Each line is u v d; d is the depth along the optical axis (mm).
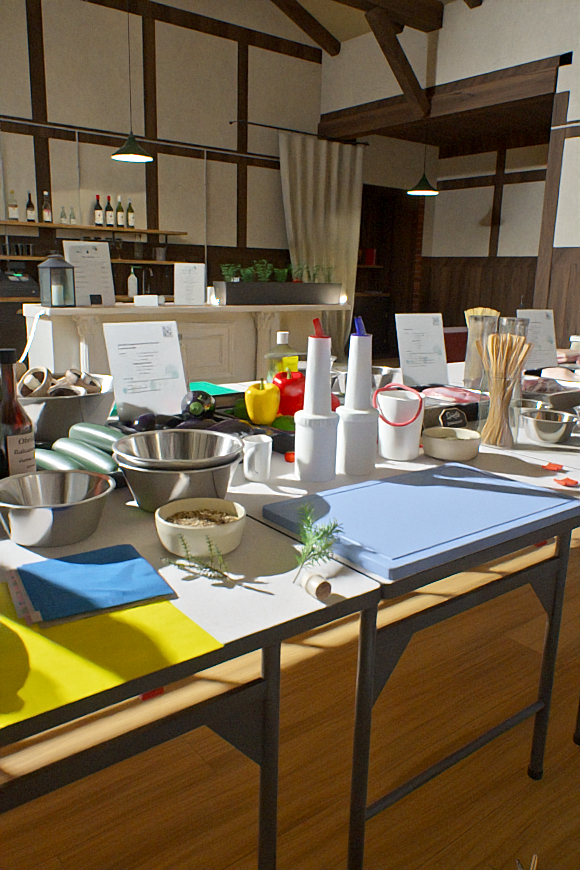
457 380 2872
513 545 1142
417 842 1441
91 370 4425
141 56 6667
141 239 7030
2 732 649
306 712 1859
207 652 783
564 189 5830
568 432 1797
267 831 1081
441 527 1127
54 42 6164
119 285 6983
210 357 5104
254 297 5124
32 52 6067
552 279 6019
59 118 6315
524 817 1515
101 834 1442
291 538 1125
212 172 7376
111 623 834
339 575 985
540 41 5839
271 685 1022
